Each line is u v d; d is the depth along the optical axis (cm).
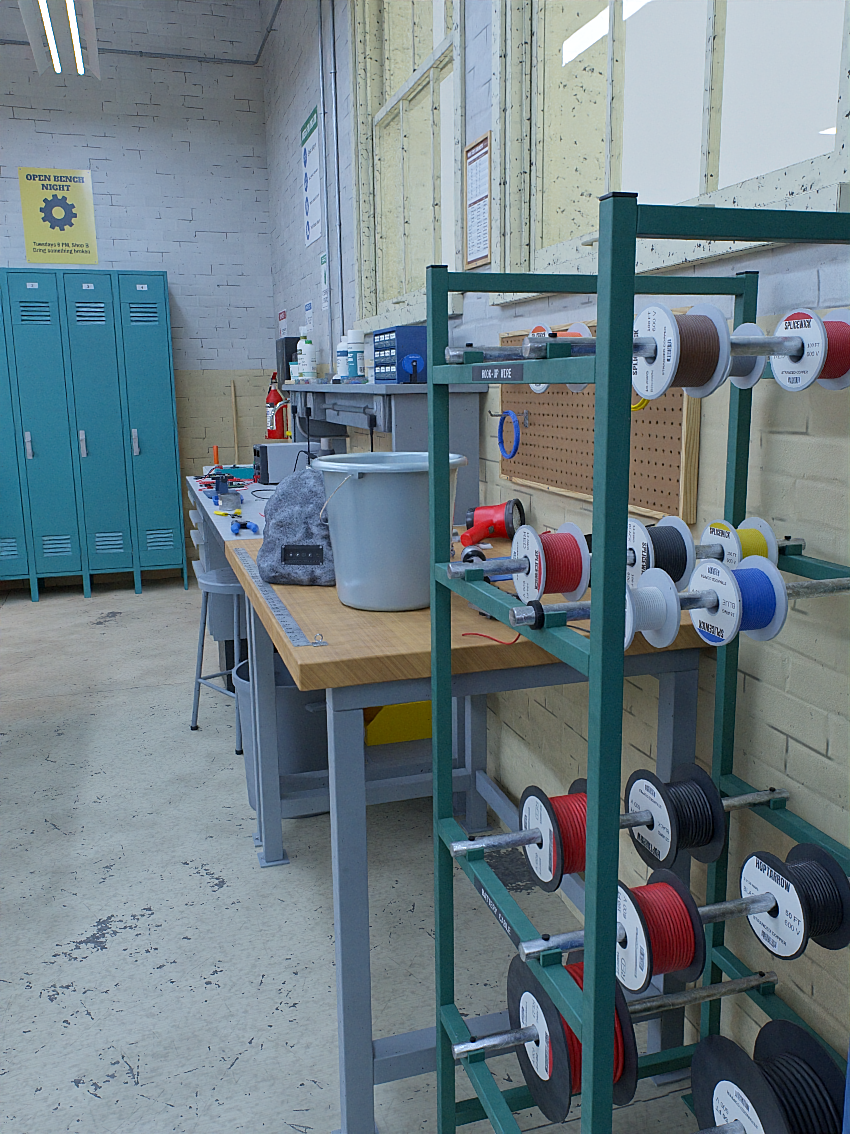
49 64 503.8
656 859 138.9
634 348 97.1
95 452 570.9
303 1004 200.1
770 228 84.4
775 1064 125.2
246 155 608.1
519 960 145.4
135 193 592.9
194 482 393.8
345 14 386.9
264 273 624.5
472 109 258.9
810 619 141.5
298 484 191.3
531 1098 157.6
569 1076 130.2
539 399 223.0
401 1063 159.9
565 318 213.1
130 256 598.6
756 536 134.3
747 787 152.4
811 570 132.1
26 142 570.3
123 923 231.2
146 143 589.7
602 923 92.8
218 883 248.8
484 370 110.7
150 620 526.8
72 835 276.7
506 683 152.8
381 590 165.7
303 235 509.6
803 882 115.4
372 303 391.2
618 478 84.4
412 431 259.1
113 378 566.4
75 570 579.9
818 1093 120.7
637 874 199.0
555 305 217.5
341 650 144.3
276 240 598.6
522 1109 157.5
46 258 584.3
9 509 562.5
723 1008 171.6
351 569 167.1
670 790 139.1
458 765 283.8
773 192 150.8
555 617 99.1
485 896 123.8
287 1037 190.2
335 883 152.8
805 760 144.9
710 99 166.2
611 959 93.9
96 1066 183.2
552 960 106.9
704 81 167.2
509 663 148.4
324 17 423.9
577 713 221.6
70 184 580.9
